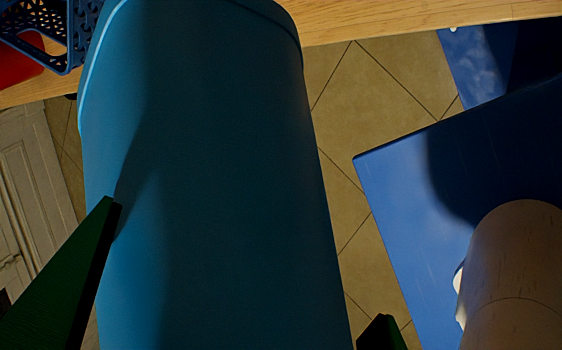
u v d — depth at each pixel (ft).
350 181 5.233
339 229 5.521
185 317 0.252
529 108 1.532
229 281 0.263
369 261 5.470
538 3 1.252
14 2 2.072
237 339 0.247
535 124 1.540
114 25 0.381
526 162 1.599
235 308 0.255
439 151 1.750
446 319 1.981
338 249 5.626
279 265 0.281
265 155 0.327
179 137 0.307
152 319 0.257
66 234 8.047
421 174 1.818
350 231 5.457
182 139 0.306
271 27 0.428
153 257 0.273
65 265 0.232
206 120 0.317
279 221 0.301
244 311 0.256
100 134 0.357
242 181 0.302
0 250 7.045
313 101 5.114
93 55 0.409
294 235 0.302
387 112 4.747
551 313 1.243
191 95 0.325
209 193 0.289
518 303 1.277
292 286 0.278
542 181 1.591
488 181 1.693
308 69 5.010
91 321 8.471
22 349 0.189
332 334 0.280
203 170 0.296
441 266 1.909
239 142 0.320
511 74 3.484
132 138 0.316
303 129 0.377
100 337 0.306
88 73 0.418
